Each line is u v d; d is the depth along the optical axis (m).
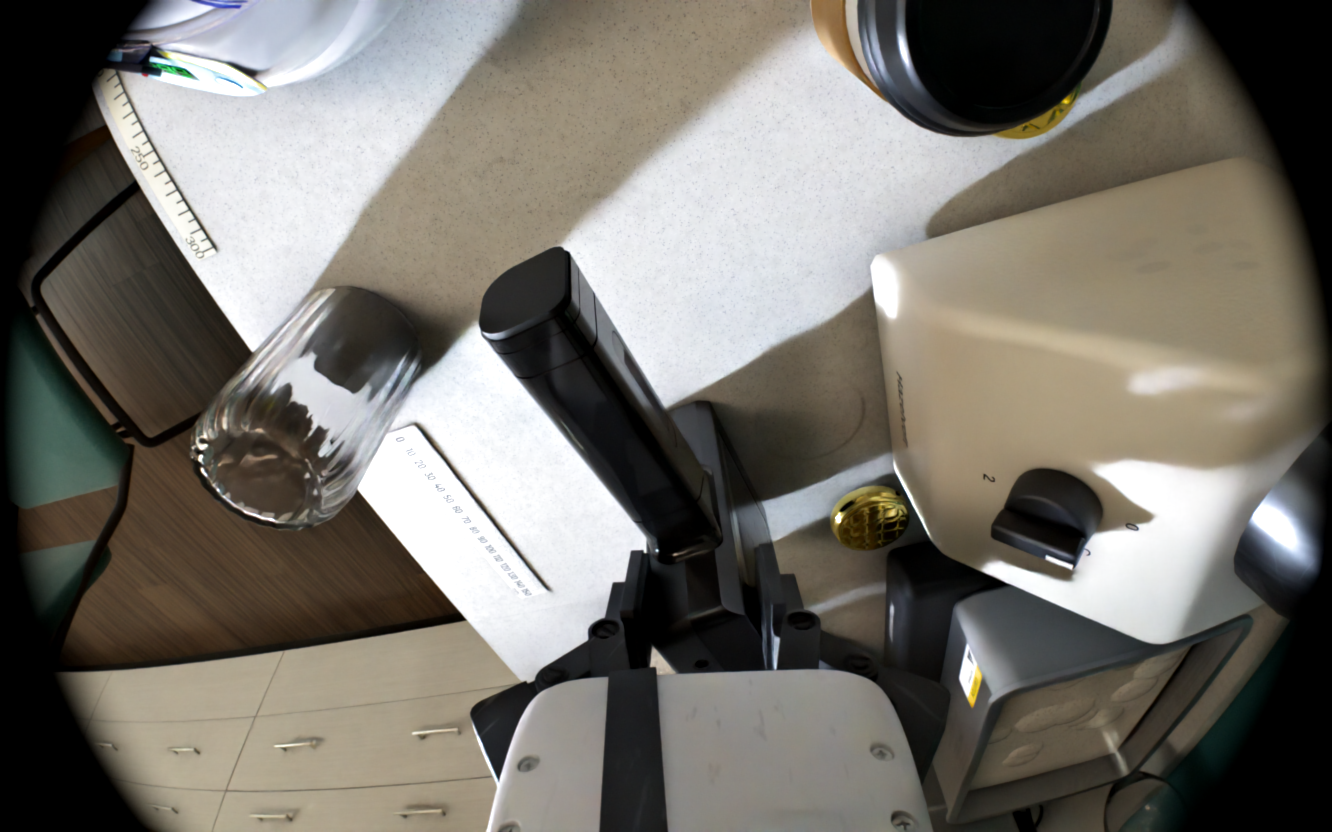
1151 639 0.219
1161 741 0.380
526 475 0.340
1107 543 0.208
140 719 1.764
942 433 0.238
